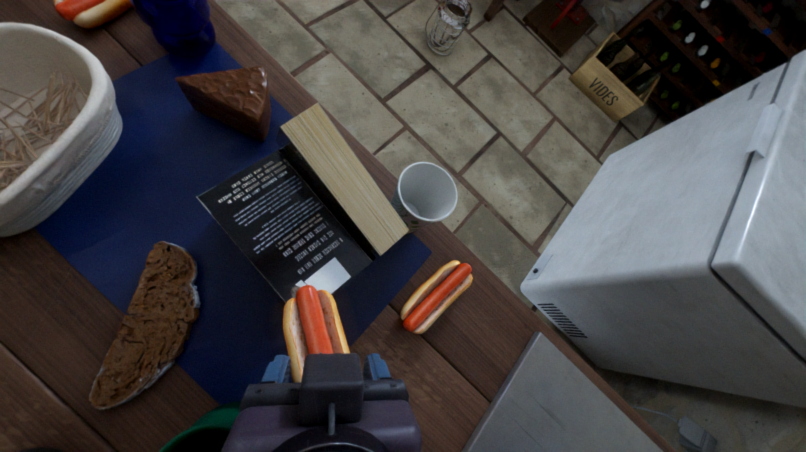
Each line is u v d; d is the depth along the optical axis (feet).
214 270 1.331
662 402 4.095
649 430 1.701
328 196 1.201
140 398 1.160
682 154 4.007
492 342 1.588
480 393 1.528
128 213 1.300
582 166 5.968
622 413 1.624
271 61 1.659
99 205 1.279
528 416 1.486
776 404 3.240
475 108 5.633
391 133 5.003
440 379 1.471
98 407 1.079
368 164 1.657
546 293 4.288
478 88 5.760
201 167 1.424
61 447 1.070
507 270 4.943
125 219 1.291
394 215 1.221
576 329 4.417
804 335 2.329
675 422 3.812
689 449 3.445
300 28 5.056
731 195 2.839
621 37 6.346
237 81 1.345
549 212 5.465
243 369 1.268
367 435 0.496
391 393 0.637
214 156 1.451
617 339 3.928
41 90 1.272
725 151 3.382
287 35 4.956
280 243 1.137
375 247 1.196
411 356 1.462
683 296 2.807
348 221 1.232
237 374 1.258
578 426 1.541
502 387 1.520
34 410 1.076
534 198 5.453
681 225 3.045
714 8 5.537
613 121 6.521
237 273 1.352
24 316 1.131
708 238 2.673
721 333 2.810
